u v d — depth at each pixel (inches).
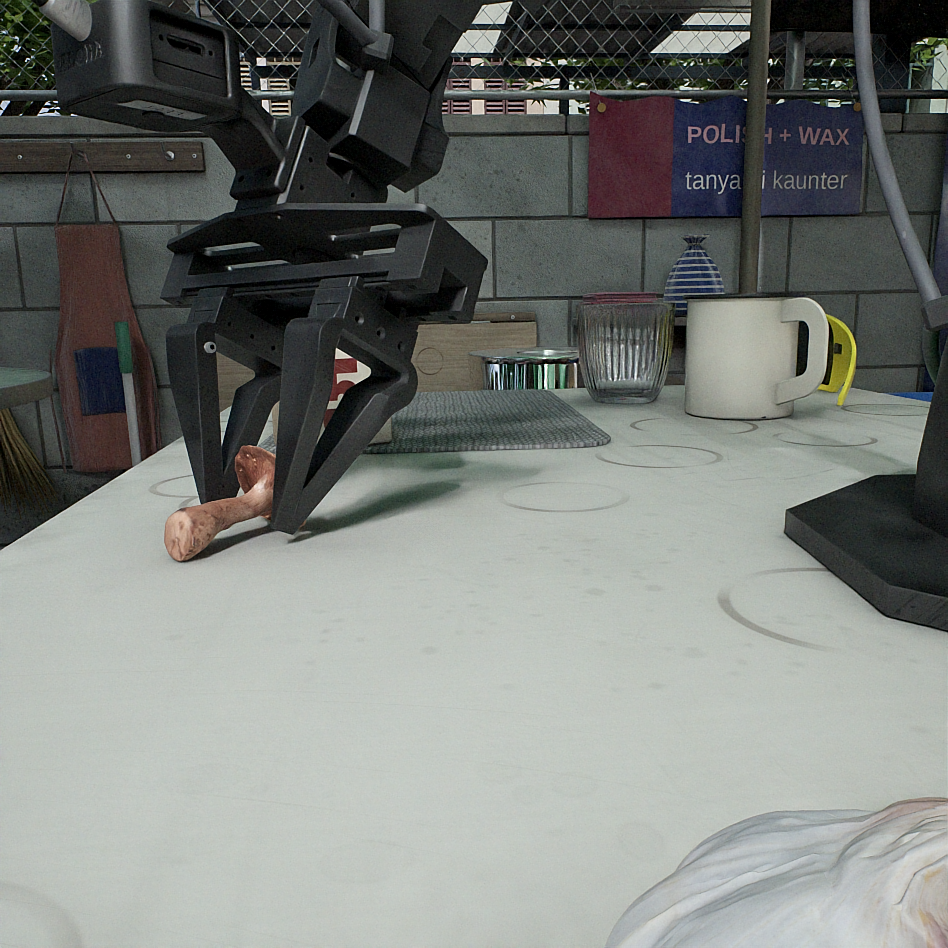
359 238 12.16
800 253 89.02
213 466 13.01
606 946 3.16
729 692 7.43
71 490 87.74
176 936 4.68
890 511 12.00
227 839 5.52
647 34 287.53
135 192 82.28
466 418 24.49
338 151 12.72
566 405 27.03
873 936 2.38
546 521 13.30
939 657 8.05
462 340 84.07
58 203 81.86
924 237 89.78
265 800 5.95
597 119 83.65
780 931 2.47
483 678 7.80
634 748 6.53
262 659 8.32
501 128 83.82
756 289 85.92
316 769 6.33
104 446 84.62
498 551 11.76
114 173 81.76
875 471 16.54
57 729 7.01
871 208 88.62
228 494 13.24
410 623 9.18
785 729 6.77
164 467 18.49
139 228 82.98
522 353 74.24
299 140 12.08
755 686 7.53
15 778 6.29
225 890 5.04
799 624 8.93
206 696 7.55
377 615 9.44
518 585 10.34
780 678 7.68
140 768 6.39
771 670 7.84
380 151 12.44
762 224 88.00
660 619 9.15
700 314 23.82
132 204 82.48
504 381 70.30
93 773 6.34
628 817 5.66
